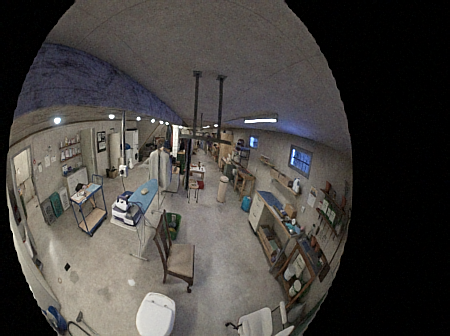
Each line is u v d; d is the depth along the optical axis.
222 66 0.606
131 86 0.900
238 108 1.638
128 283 1.337
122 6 0.121
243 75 0.620
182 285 1.465
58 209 1.859
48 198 1.515
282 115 0.983
